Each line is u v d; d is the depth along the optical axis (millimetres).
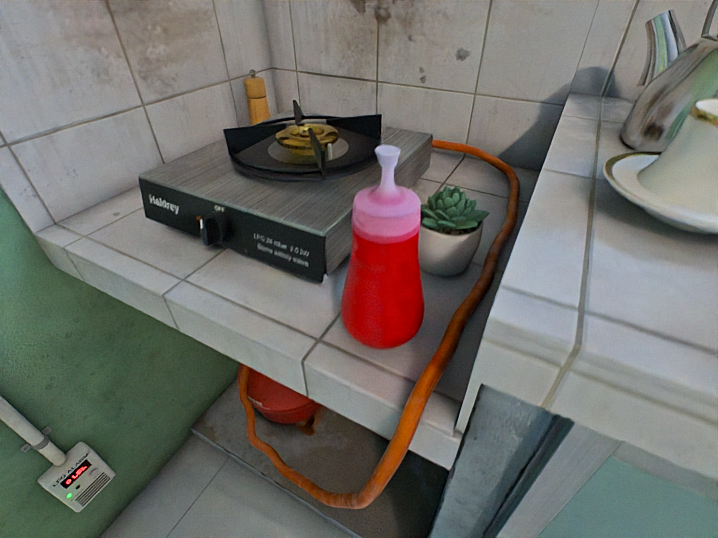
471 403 284
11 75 463
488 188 643
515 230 540
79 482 689
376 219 280
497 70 637
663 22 403
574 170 373
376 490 326
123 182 625
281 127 539
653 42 413
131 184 638
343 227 423
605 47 554
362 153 551
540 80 615
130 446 815
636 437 215
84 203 581
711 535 247
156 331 787
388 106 765
